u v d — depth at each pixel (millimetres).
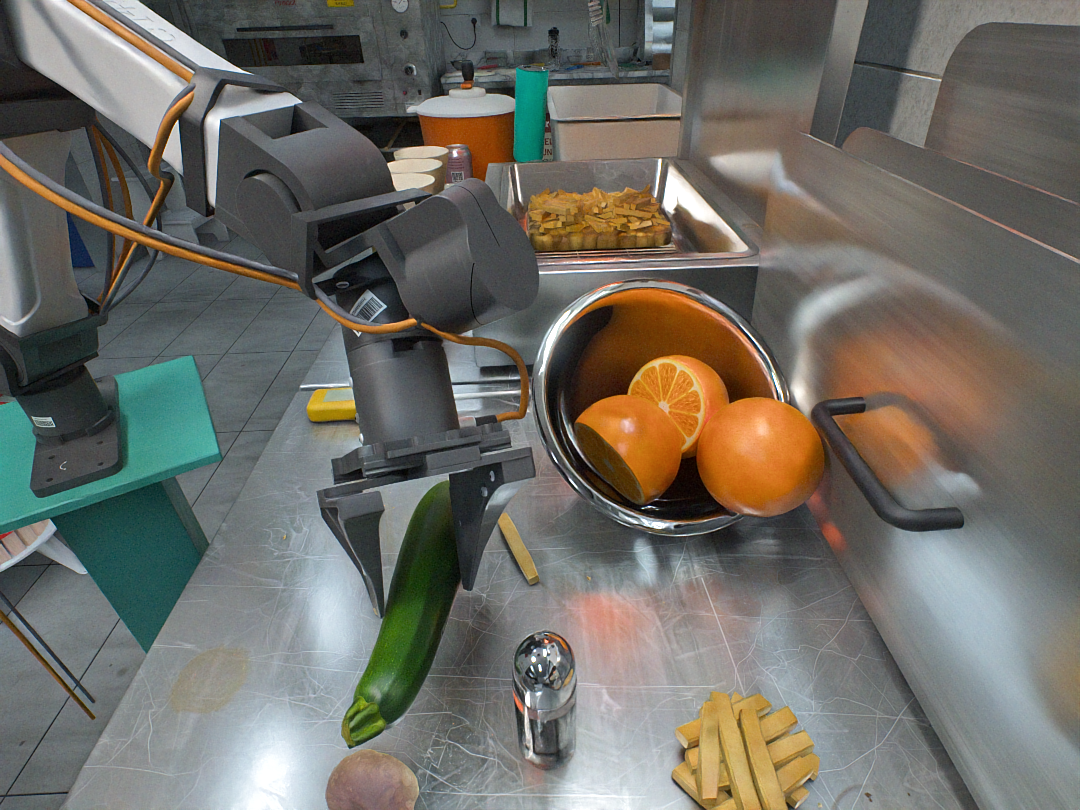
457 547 397
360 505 281
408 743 380
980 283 295
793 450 441
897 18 639
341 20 3339
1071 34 366
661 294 556
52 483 536
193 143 296
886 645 419
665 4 3969
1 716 1300
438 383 333
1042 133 386
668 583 478
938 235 326
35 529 1525
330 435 655
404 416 320
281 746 381
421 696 406
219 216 320
